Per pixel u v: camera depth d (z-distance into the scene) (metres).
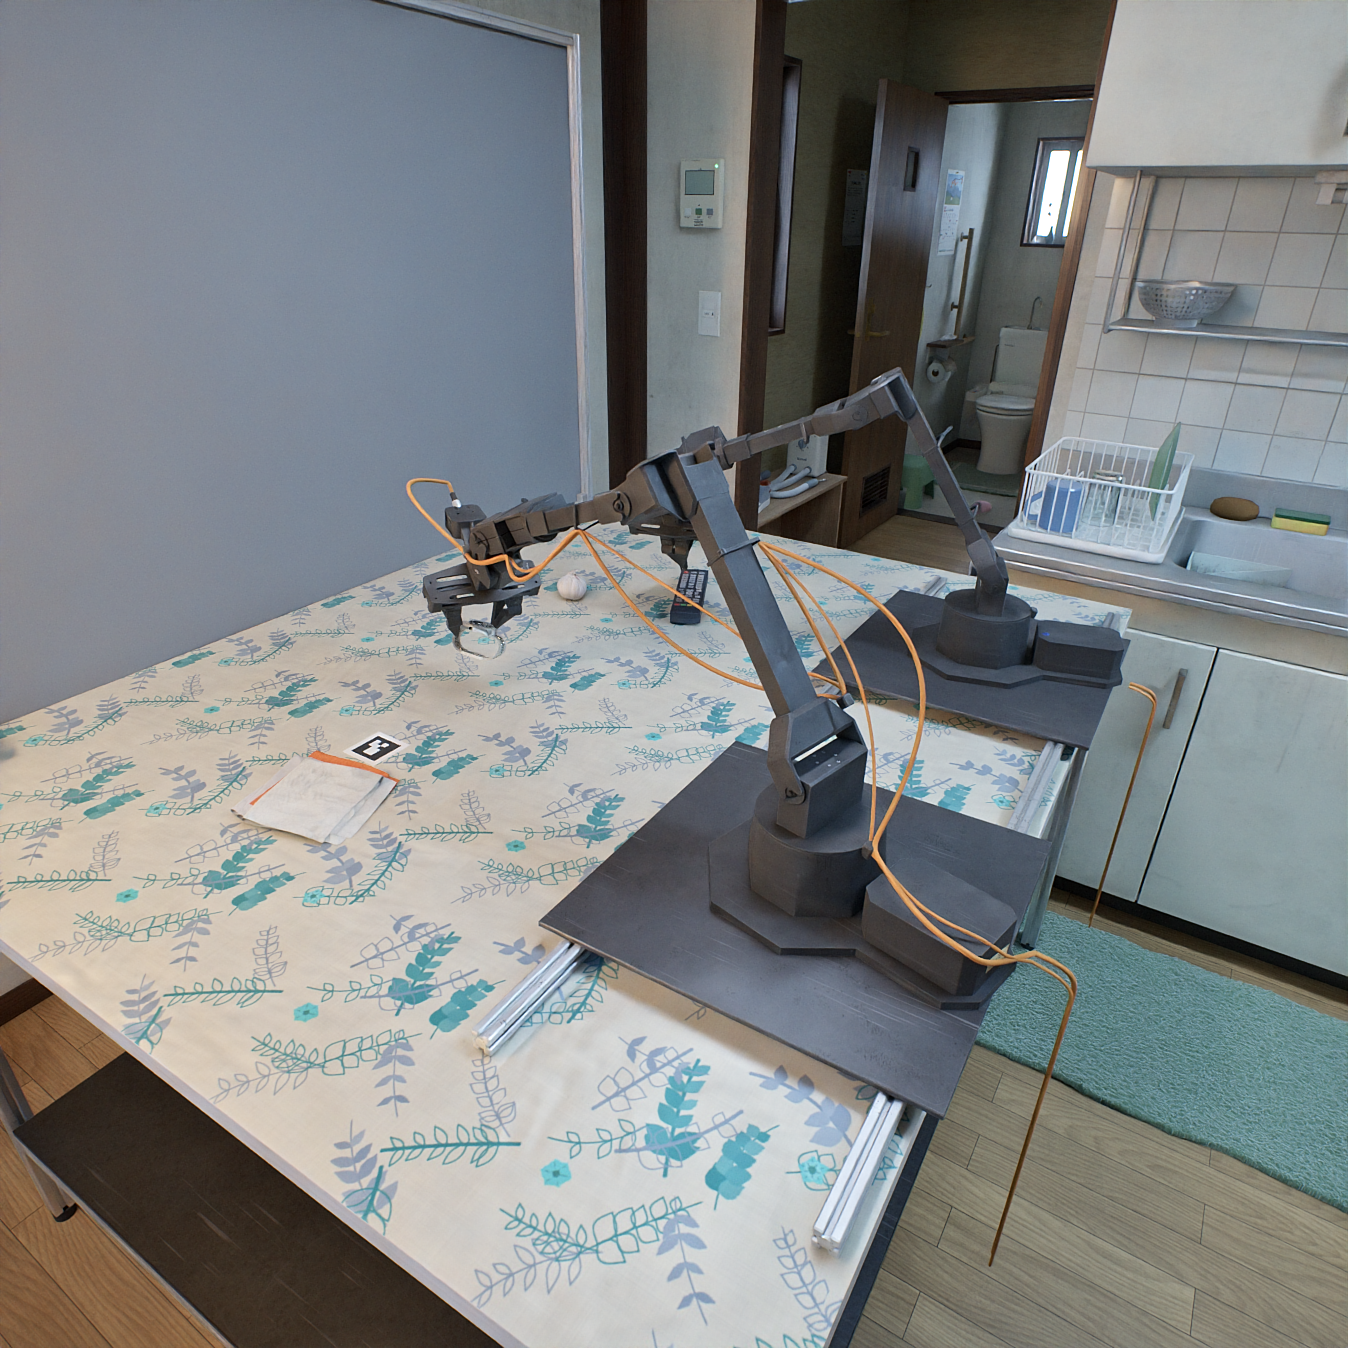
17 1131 1.257
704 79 2.338
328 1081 0.690
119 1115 1.283
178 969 0.788
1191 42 1.521
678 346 2.682
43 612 1.161
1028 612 1.276
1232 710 1.689
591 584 1.630
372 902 0.872
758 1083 0.698
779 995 0.744
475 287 1.657
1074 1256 1.354
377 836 0.964
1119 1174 1.474
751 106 2.293
